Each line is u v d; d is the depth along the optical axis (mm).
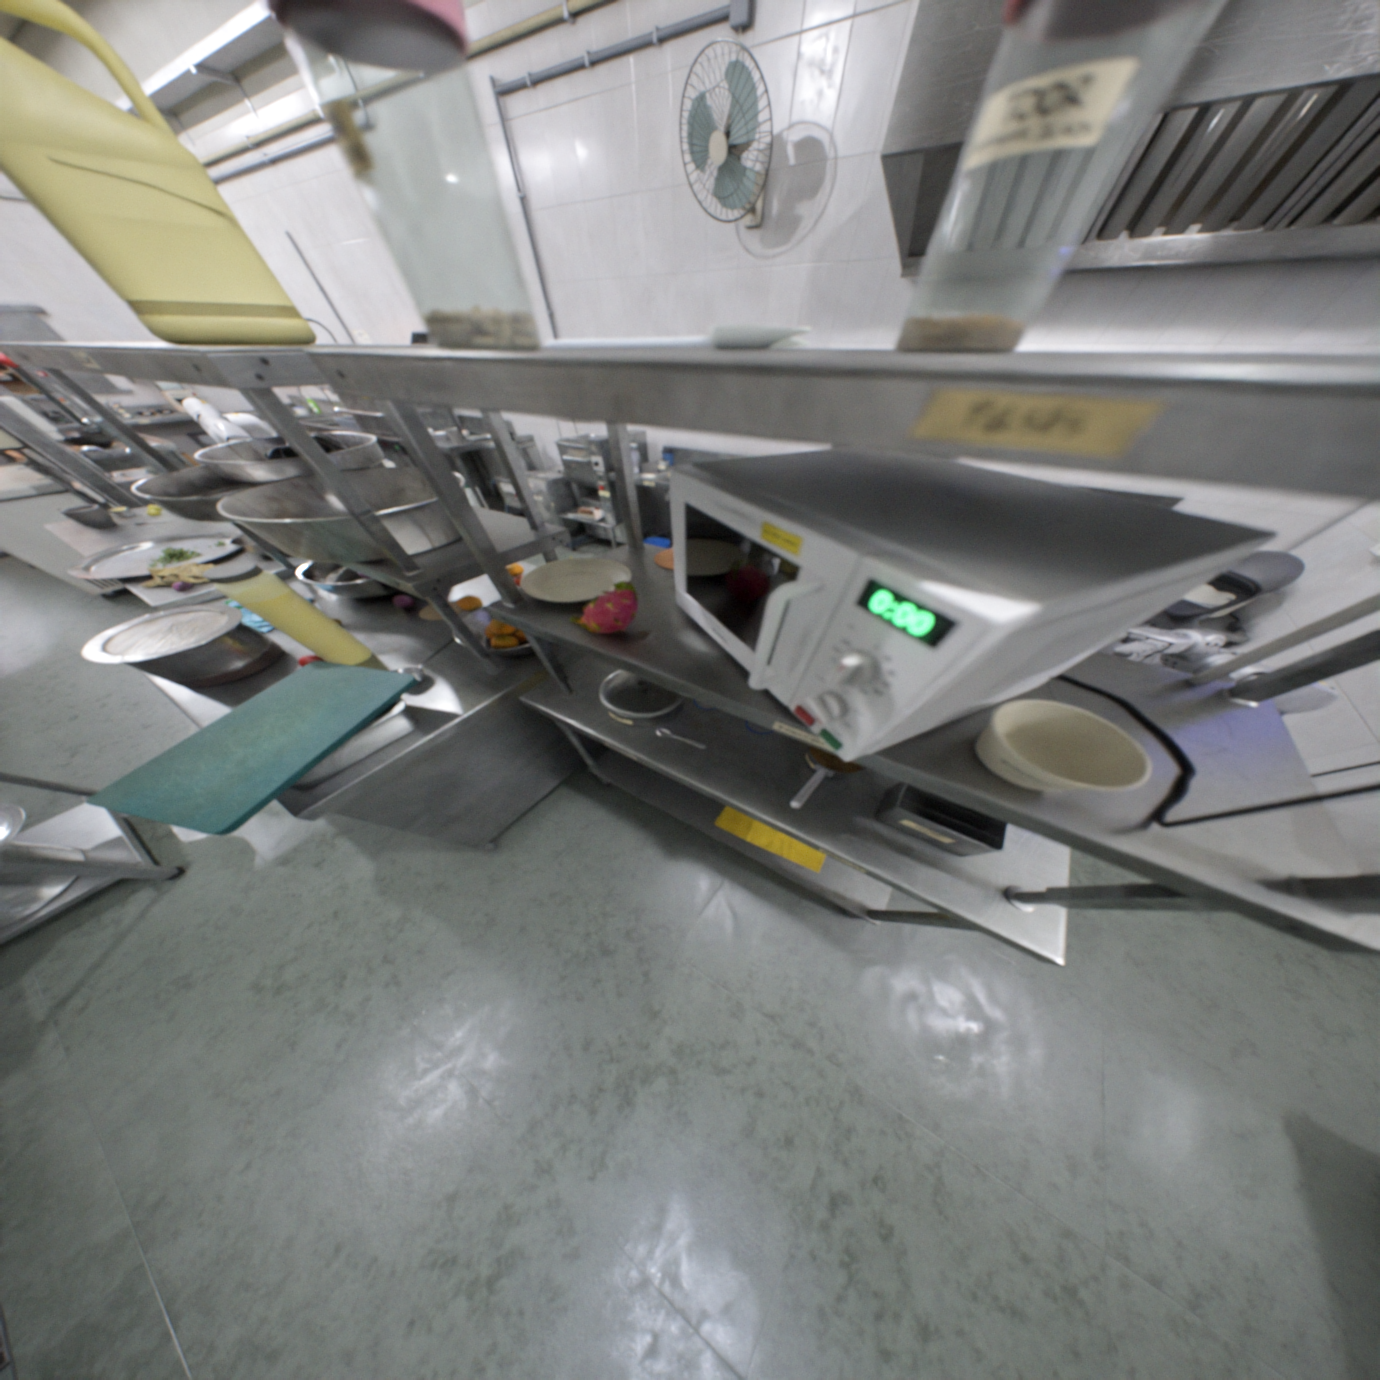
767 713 471
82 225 432
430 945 1203
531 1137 914
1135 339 1469
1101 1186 863
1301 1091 973
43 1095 963
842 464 439
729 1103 956
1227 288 1301
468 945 1203
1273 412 129
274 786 636
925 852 663
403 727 840
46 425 2230
